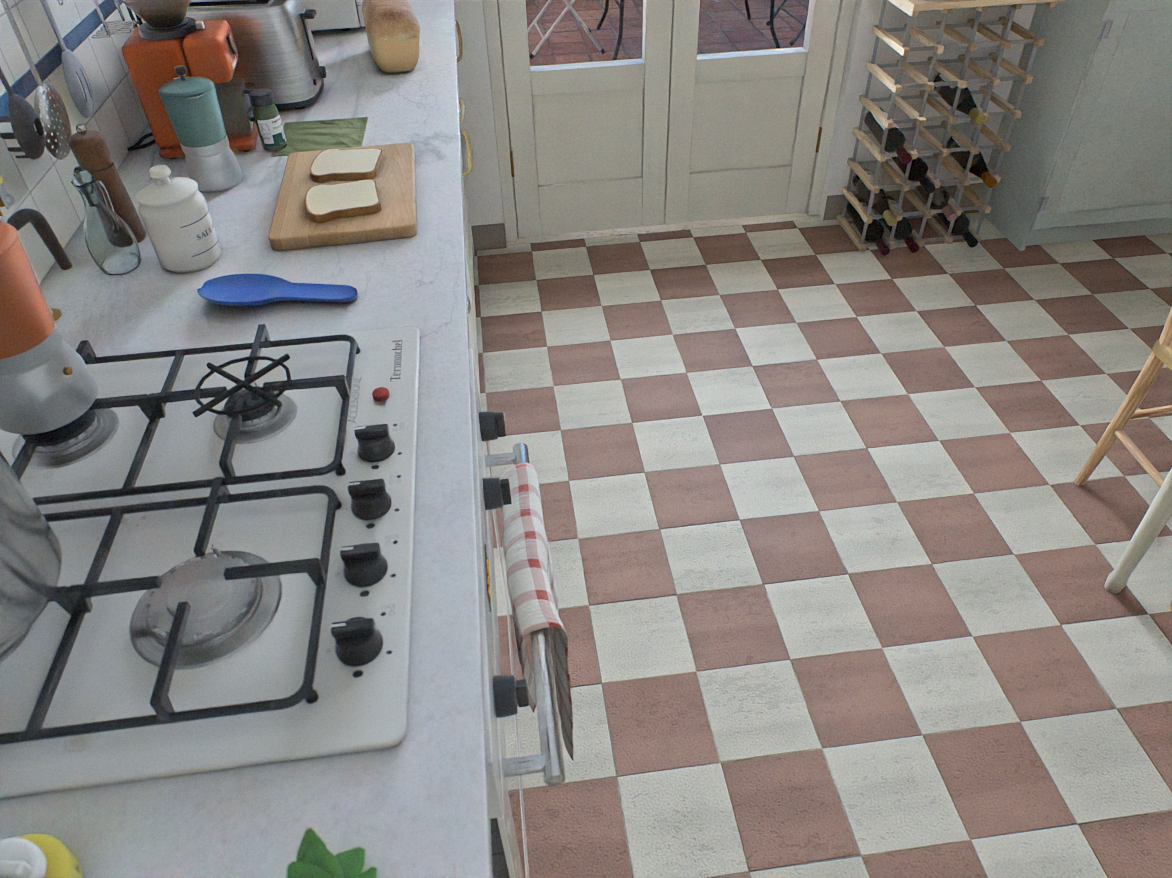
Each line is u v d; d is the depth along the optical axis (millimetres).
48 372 866
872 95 2887
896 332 2631
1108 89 2592
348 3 2033
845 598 1878
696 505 2102
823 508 2083
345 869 596
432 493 881
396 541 822
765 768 1590
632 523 2064
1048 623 1815
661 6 2665
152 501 872
